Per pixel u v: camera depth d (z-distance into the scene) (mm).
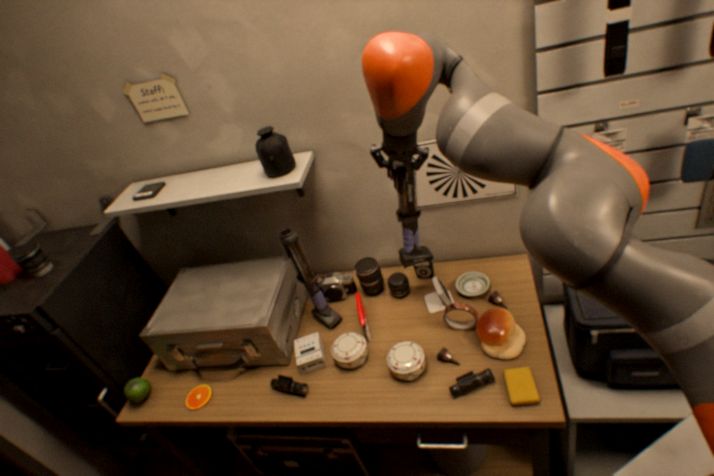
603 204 599
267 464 1635
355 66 1095
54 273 1308
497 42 1014
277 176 1178
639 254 583
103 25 1122
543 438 1077
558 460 1635
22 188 1521
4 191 1542
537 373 1066
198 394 1282
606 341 1147
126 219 1542
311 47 1082
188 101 1221
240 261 1444
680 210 1194
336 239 1461
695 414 603
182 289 1411
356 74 1107
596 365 1216
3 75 1254
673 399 1166
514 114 691
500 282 1316
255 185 1182
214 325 1240
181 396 1301
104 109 1276
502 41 1012
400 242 1430
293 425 1155
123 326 1452
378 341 1266
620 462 1481
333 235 1452
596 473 1475
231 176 1266
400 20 1015
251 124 1238
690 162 1022
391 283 1346
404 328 1278
